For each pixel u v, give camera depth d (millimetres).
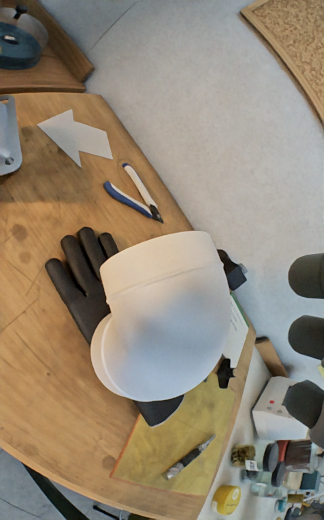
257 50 276
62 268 221
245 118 350
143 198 392
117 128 416
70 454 153
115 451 185
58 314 214
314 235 392
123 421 211
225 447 306
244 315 530
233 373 352
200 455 260
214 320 148
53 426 158
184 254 151
